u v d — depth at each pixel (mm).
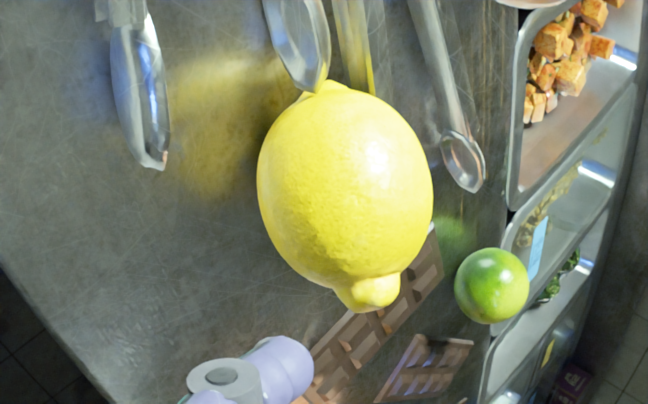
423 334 424
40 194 165
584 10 463
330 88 211
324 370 325
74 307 192
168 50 177
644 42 569
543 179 461
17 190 158
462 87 267
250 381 86
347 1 209
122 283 204
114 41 150
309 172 187
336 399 371
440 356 452
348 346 333
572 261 756
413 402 482
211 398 80
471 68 311
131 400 233
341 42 220
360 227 185
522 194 438
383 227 187
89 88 163
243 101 209
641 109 666
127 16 138
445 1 228
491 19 304
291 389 93
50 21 143
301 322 300
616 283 884
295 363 95
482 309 381
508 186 412
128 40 144
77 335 198
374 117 194
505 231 472
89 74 160
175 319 233
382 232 187
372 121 193
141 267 208
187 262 224
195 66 188
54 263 179
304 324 302
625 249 830
